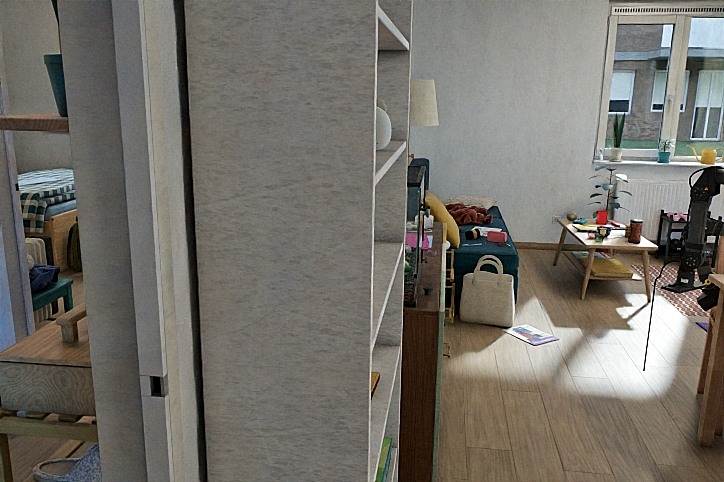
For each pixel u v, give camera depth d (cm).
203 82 91.4
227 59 90.2
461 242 443.7
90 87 82.6
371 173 91.0
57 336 120.4
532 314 425.1
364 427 100.7
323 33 87.4
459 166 596.1
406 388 202.4
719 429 275.3
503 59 568.4
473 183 597.9
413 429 205.4
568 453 260.9
